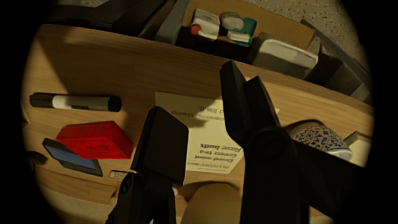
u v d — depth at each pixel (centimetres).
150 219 7.4
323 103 17.3
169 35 24.3
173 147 9.0
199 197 34.3
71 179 44.1
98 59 14.4
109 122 21.1
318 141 16.0
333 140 15.5
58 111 20.6
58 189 40.8
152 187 7.1
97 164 32.1
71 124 22.8
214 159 28.4
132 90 17.1
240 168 31.2
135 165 6.9
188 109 18.8
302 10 86.7
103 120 21.5
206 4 74.2
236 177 35.0
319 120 19.5
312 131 17.4
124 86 16.8
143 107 19.1
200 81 15.9
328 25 90.8
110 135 19.9
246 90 6.3
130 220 5.5
